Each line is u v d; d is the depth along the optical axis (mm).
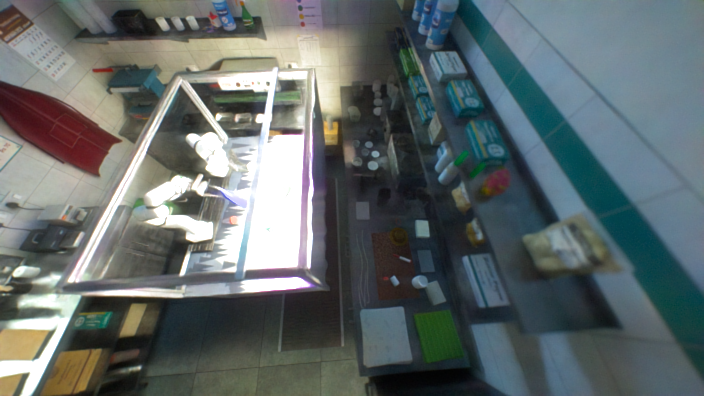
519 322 608
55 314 1318
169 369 1893
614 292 588
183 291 1453
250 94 2316
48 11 1669
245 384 1848
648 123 510
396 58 1770
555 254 596
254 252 1590
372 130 2153
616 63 562
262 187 1874
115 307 1672
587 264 525
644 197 520
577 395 699
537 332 586
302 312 2113
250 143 2120
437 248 1598
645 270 525
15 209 1440
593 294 625
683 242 464
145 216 1199
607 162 588
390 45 1868
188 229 1446
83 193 1834
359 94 2421
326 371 1896
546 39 744
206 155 1397
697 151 442
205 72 1539
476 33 1099
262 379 1865
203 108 1780
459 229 1047
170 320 2074
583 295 633
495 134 868
